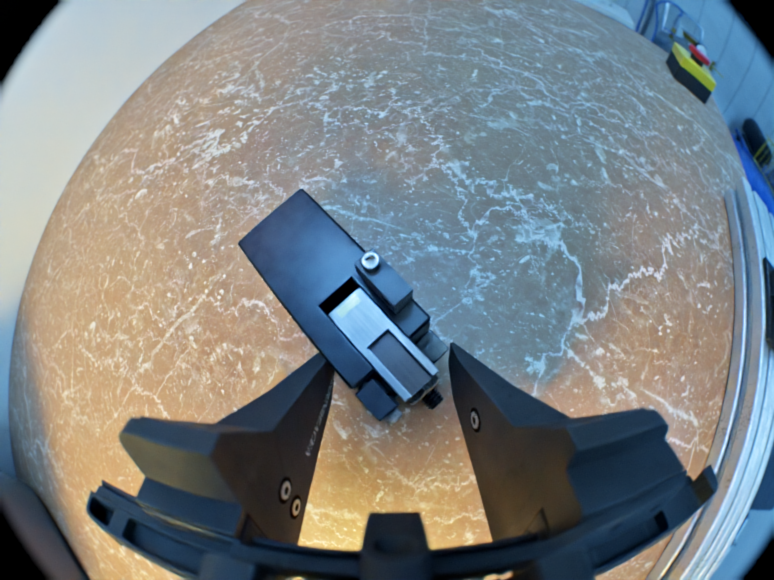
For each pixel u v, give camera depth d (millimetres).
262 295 168
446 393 147
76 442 144
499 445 77
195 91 241
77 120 206
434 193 178
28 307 192
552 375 146
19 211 161
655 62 236
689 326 144
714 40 355
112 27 152
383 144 191
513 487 68
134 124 244
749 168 636
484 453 87
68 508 121
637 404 136
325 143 195
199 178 198
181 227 187
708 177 176
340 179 185
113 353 164
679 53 187
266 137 203
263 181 190
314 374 98
